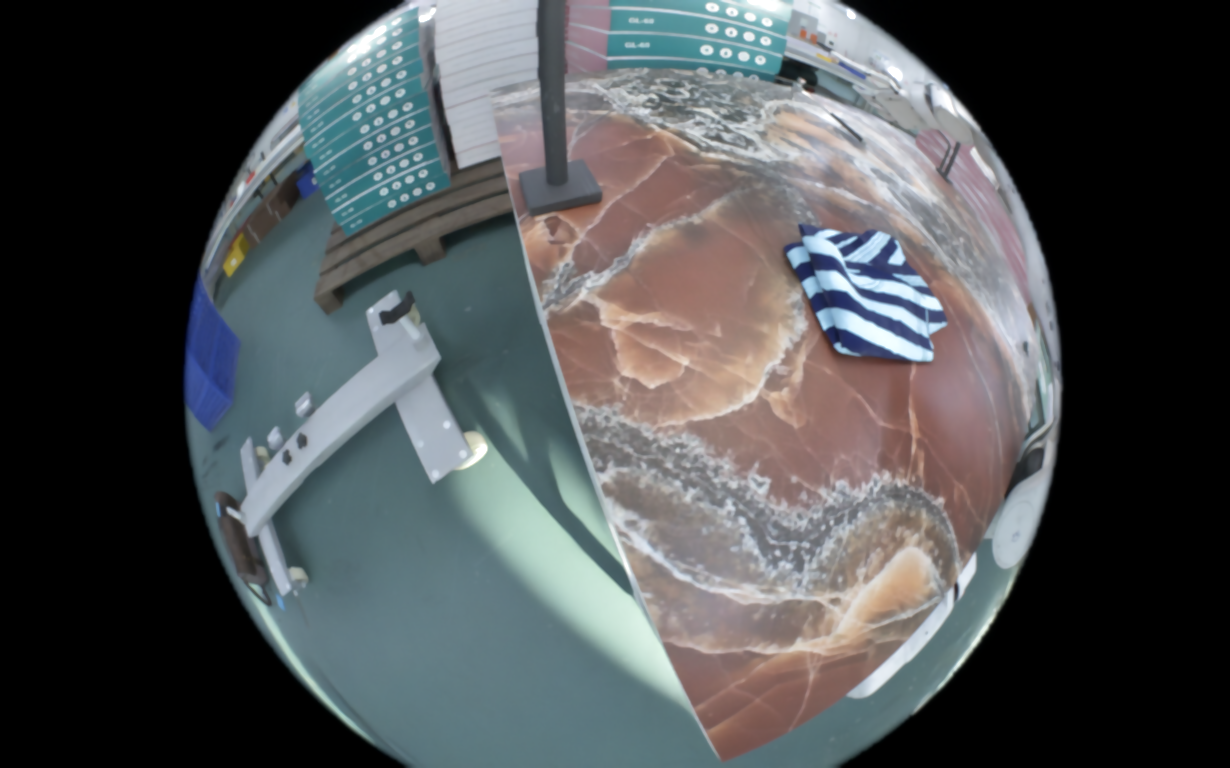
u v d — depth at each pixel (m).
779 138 0.369
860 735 0.421
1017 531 0.155
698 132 0.347
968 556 0.161
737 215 0.282
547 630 0.749
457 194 1.168
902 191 0.375
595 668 0.709
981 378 0.239
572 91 0.398
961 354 0.248
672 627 0.160
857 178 0.355
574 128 0.337
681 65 0.616
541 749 0.550
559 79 0.176
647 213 0.275
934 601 0.150
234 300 1.147
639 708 0.653
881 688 0.572
